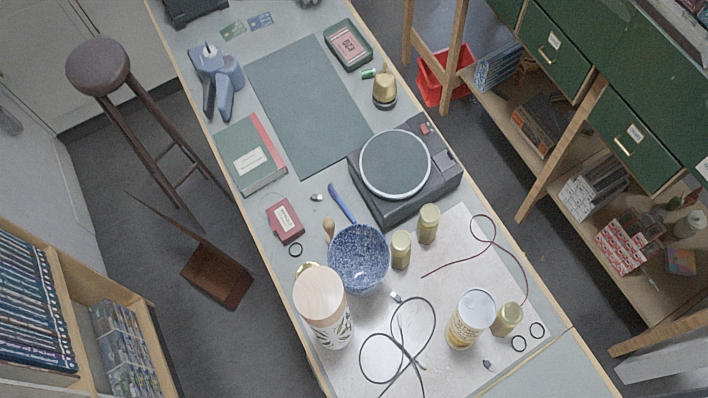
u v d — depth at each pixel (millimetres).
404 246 506
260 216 598
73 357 972
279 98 662
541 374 523
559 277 1588
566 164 1509
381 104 647
